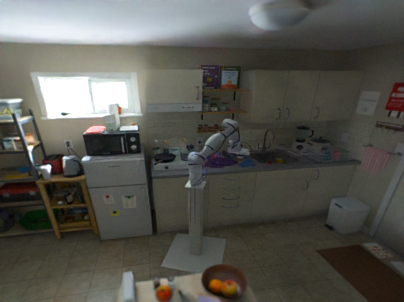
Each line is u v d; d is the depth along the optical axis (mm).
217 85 2374
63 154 2375
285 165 2372
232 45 2203
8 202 2324
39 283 1905
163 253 2232
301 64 2521
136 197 2210
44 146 2419
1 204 2302
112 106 2119
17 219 2693
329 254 2207
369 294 1805
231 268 1191
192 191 1881
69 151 2489
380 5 1064
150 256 2193
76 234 2507
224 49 2316
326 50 2503
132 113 2477
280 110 2329
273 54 2422
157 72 2008
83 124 2392
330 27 1471
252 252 2243
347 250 2259
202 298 899
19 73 2097
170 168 2239
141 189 2126
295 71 2220
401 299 1771
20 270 2036
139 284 1156
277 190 2498
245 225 2666
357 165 2539
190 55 2285
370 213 2442
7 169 2392
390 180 2204
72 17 1220
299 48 2416
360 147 2474
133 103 2390
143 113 2454
